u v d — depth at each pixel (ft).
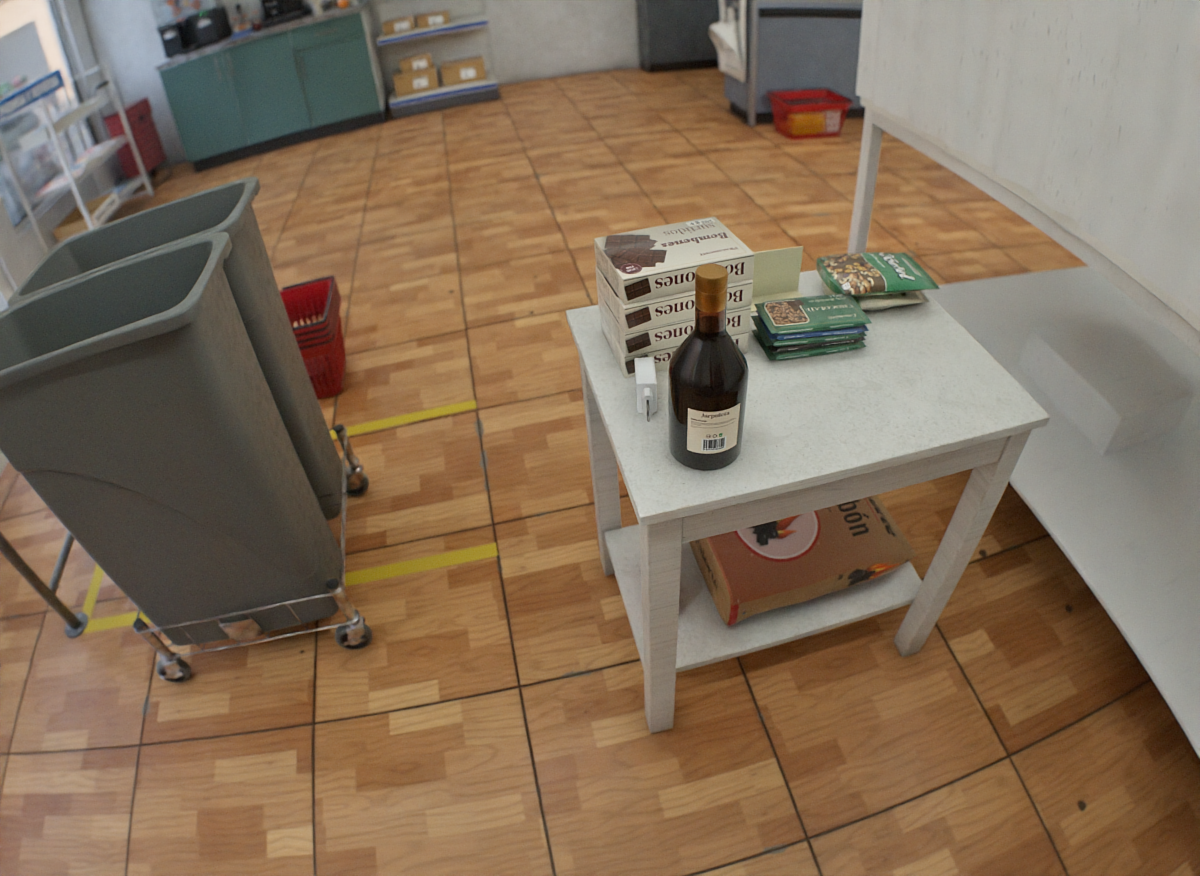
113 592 5.148
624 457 2.774
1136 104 2.346
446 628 4.761
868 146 4.922
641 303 2.875
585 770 3.934
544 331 7.381
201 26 12.035
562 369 6.852
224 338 3.120
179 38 12.051
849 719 3.992
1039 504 4.125
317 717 4.279
